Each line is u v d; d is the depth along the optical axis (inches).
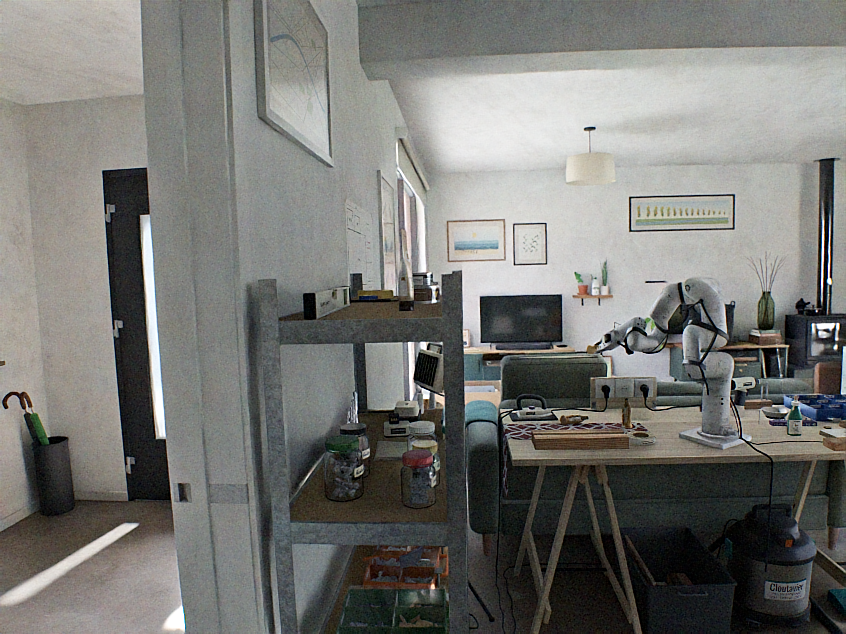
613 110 160.43
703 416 81.08
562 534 78.80
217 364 41.06
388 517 43.56
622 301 262.50
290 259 54.12
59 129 134.35
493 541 117.15
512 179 261.14
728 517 104.65
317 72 63.34
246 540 42.22
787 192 251.85
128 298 137.05
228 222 39.99
